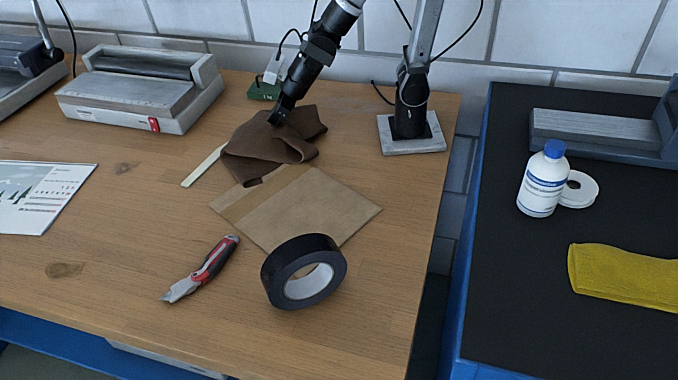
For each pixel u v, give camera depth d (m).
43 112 1.181
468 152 1.276
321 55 0.822
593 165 0.819
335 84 1.187
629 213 0.731
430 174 0.907
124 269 0.781
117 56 1.197
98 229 0.856
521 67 1.062
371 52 1.153
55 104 1.207
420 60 0.849
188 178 0.940
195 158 0.996
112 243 0.827
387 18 1.070
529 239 0.705
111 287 0.755
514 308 0.620
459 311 0.657
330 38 0.809
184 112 1.051
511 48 1.031
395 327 0.668
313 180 0.908
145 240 0.827
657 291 0.614
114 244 0.825
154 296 0.736
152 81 1.106
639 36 0.933
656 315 0.599
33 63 1.210
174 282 0.754
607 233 0.704
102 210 0.894
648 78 0.993
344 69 1.206
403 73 0.898
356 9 0.781
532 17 0.970
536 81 1.068
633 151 0.810
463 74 1.112
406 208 0.843
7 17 1.452
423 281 0.724
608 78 1.013
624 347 0.570
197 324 0.693
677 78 0.790
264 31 1.198
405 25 1.068
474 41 1.045
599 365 0.556
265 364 0.639
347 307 0.698
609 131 0.825
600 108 0.944
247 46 1.250
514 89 1.019
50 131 1.113
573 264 0.662
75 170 0.986
